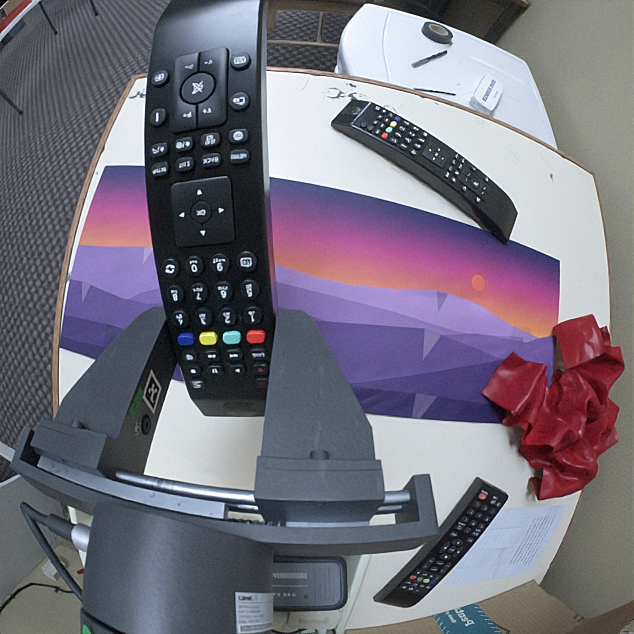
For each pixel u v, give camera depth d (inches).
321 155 11.87
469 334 12.04
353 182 11.95
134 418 4.01
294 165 11.73
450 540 10.85
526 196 12.97
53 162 36.97
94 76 38.18
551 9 12.40
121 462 3.48
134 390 4.09
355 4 25.48
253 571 2.48
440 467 11.79
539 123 17.37
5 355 34.57
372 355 11.55
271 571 2.83
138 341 4.82
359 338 11.53
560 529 12.55
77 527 2.61
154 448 10.60
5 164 35.05
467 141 12.74
